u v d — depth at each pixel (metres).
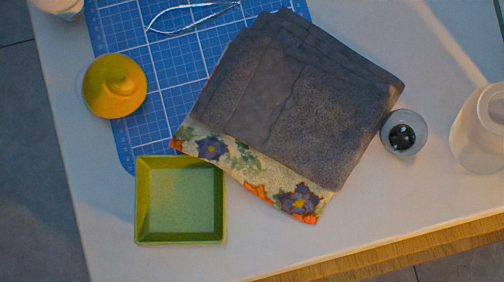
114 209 1.009
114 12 1.050
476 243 1.805
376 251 1.530
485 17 1.052
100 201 1.011
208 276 0.995
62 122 1.028
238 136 0.988
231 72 1.003
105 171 1.017
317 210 0.991
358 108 0.998
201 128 0.999
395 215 1.008
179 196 1.005
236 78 1.002
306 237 1.003
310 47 1.027
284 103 0.996
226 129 0.989
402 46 1.045
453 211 1.009
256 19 1.043
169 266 0.997
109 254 1.000
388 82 1.026
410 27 1.050
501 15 1.033
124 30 1.046
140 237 0.988
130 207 1.010
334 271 1.524
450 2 1.055
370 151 1.022
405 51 1.044
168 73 1.036
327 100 0.997
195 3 1.052
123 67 0.965
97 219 1.007
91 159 1.020
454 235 1.535
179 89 1.032
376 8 1.054
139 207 0.991
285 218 1.007
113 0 1.053
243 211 1.009
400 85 1.028
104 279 0.994
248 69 1.003
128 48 1.042
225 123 0.989
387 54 1.043
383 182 1.015
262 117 0.993
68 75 1.039
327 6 1.054
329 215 1.008
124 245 1.002
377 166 1.018
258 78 1.002
